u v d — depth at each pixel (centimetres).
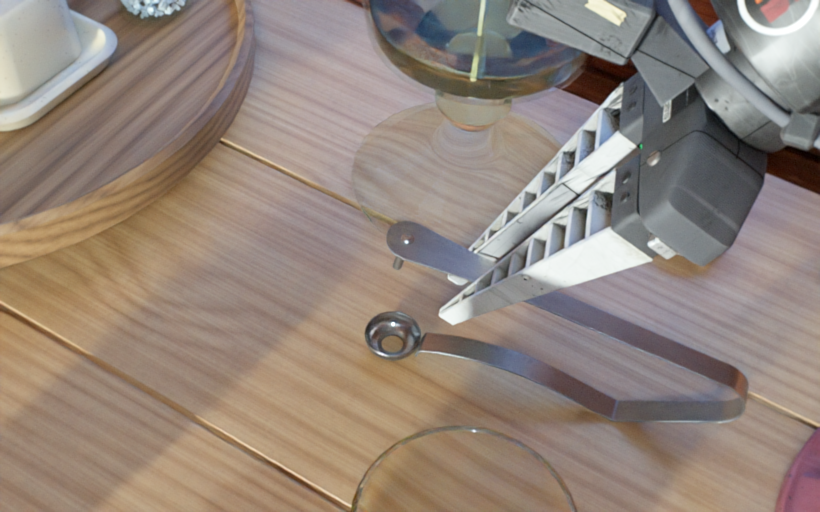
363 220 57.5
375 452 48.3
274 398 49.9
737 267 56.4
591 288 55.0
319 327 52.7
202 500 46.4
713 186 34.5
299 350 51.8
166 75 58.7
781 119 31.2
